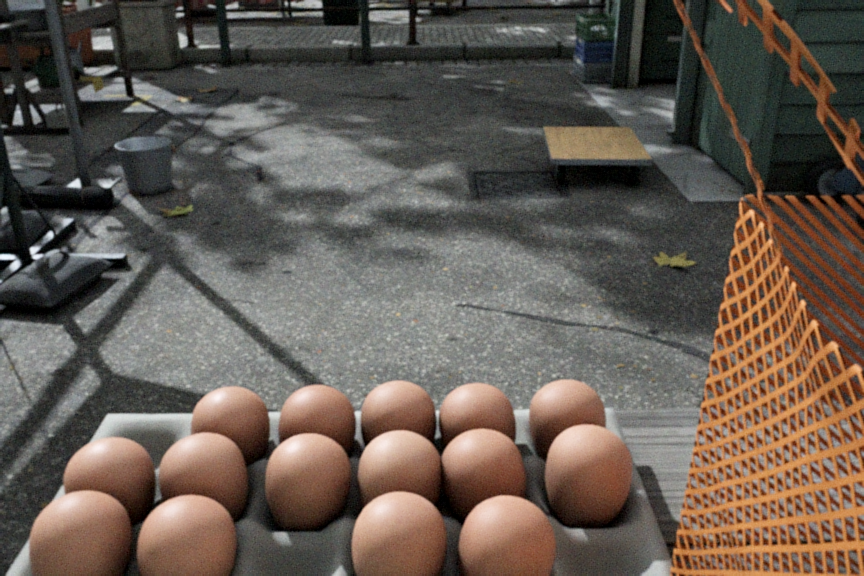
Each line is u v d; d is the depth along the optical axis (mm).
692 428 505
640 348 2327
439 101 5456
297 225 3287
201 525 349
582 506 391
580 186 3718
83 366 2267
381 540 344
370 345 2360
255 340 2395
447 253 2997
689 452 483
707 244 3051
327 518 396
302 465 387
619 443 398
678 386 2138
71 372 2237
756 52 3466
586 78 5926
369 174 3927
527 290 2694
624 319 2494
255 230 3239
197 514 352
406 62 6976
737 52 3678
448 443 438
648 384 2148
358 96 5636
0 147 2722
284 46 7037
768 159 3428
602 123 4833
